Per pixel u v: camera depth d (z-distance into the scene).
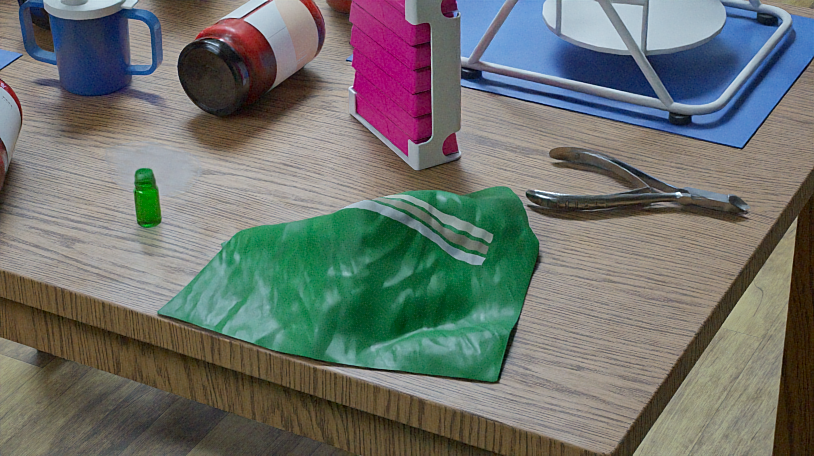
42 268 1.508
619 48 1.744
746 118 1.705
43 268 1.508
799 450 2.101
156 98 1.771
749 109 1.720
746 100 1.736
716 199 1.556
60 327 1.568
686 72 1.790
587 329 1.414
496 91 1.764
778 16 1.873
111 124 1.726
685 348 1.390
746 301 2.773
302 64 1.782
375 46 1.649
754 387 2.584
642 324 1.419
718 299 1.446
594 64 1.810
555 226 1.548
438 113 1.617
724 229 1.538
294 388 1.403
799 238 1.967
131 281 1.488
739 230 1.536
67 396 2.600
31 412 2.569
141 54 1.857
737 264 1.490
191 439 2.508
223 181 1.627
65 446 2.501
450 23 1.578
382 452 1.446
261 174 1.636
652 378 1.357
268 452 2.480
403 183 1.617
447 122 1.626
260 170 1.643
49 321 1.572
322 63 1.830
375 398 1.364
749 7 1.889
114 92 1.783
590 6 1.829
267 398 1.482
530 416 1.320
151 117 1.736
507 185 1.610
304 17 1.767
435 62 1.590
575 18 1.805
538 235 1.536
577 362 1.377
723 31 1.869
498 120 1.716
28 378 2.640
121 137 1.703
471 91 1.769
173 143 1.691
